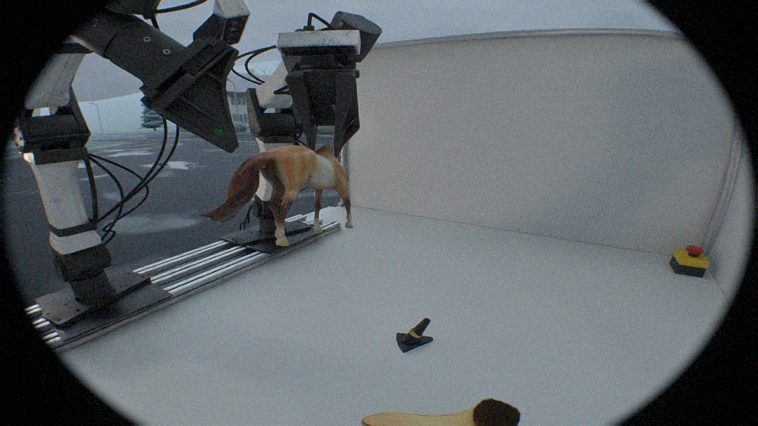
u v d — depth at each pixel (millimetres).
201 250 758
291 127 672
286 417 337
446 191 1043
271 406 353
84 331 420
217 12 260
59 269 435
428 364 432
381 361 438
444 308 572
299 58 455
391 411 350
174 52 255
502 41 807
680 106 658
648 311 533
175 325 503
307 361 436
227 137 305
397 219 1088
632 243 816
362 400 367
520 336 488
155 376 385
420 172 1066
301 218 1027
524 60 799
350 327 517
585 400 348
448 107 946
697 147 667
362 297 608
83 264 450
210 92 287
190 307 559
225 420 325
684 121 664
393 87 1009
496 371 414
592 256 785
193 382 382
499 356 444
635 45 659
